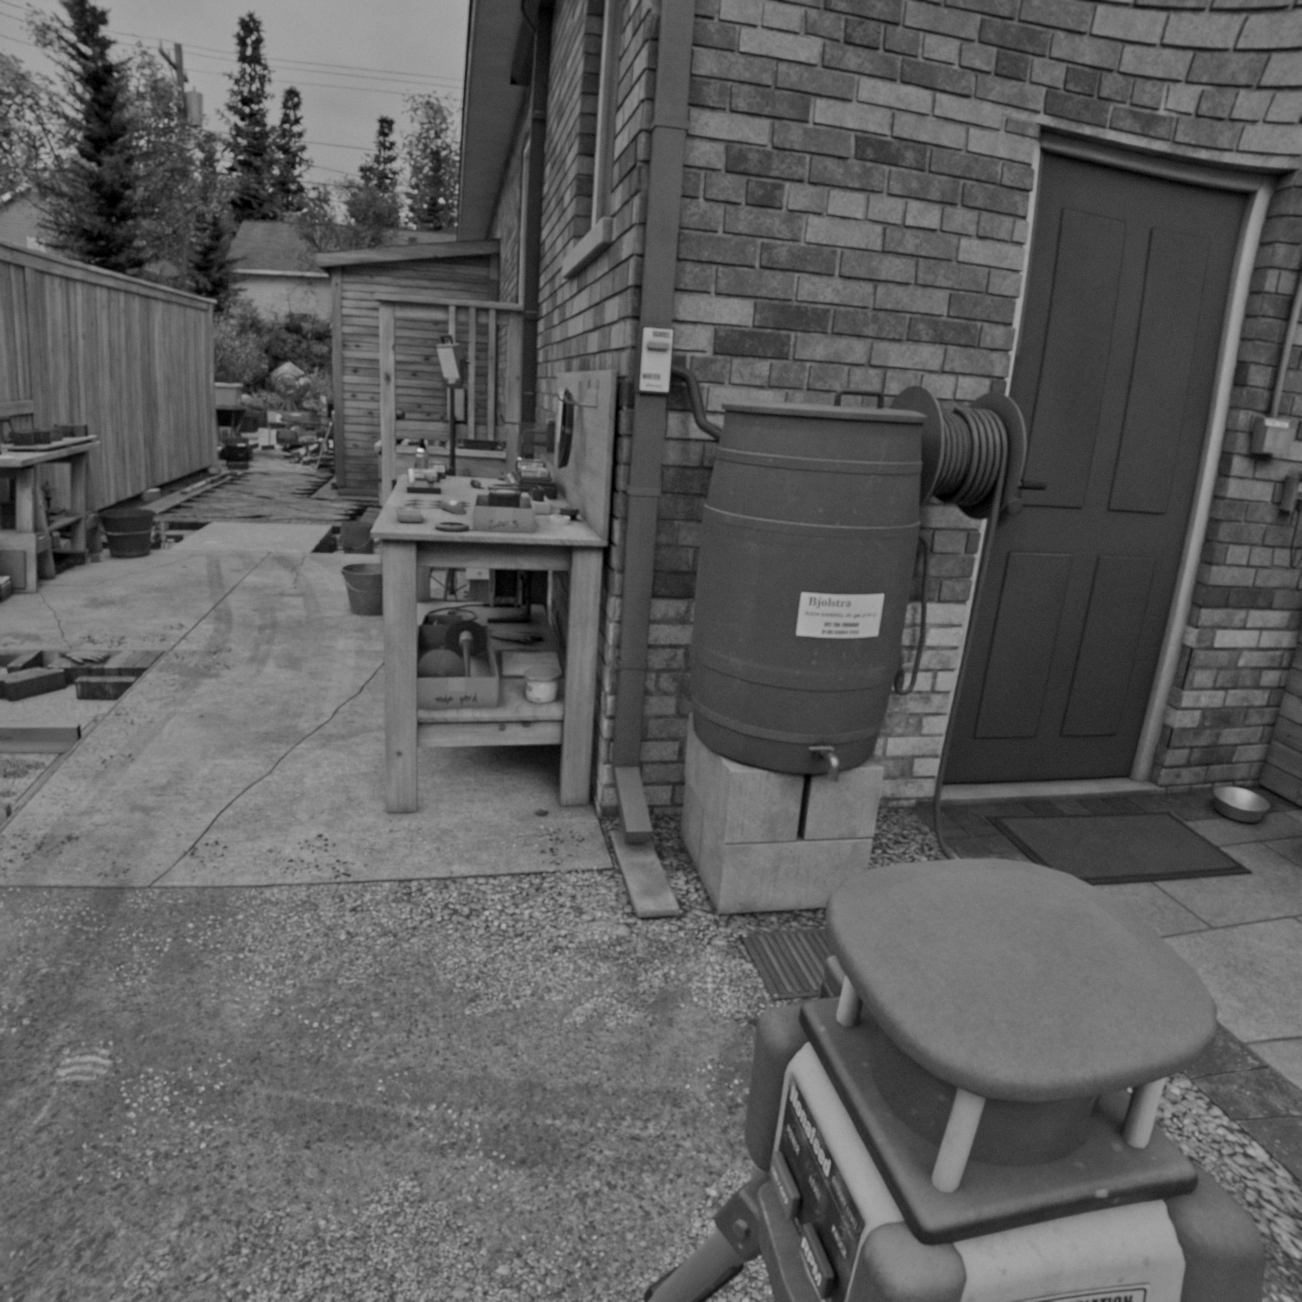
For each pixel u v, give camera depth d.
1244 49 2.345
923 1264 0.305
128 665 3.641
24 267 5.429
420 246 8.427
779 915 2.203
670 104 2.048
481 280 8.749
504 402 7.748
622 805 2.420
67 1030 1.600
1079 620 2.881
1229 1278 0.329
